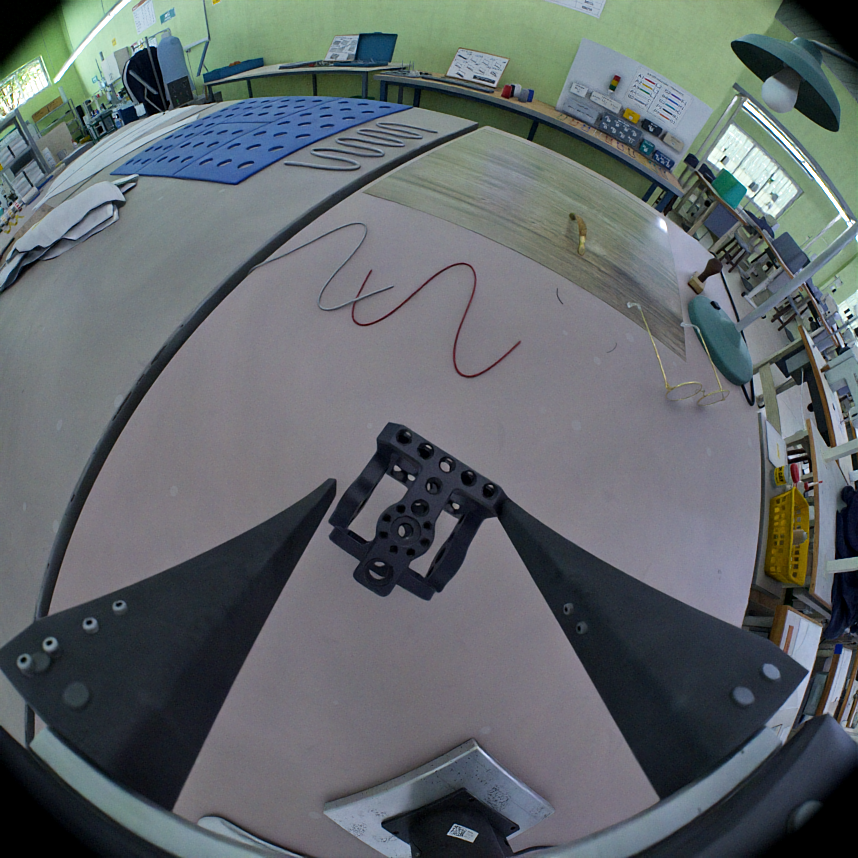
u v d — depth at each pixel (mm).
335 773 115
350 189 347
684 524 223
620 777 117
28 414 157
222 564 50
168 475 181
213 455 193
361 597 175
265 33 1198
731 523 230
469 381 244
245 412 209
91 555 139
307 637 159
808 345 893
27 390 165
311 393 222
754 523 234
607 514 218
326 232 292
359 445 213
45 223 212
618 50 810
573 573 61
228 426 203
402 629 171
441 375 242
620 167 1636
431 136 447
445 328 260
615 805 99
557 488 221
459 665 164
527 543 87
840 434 661
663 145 1164
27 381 168
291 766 112
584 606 51
